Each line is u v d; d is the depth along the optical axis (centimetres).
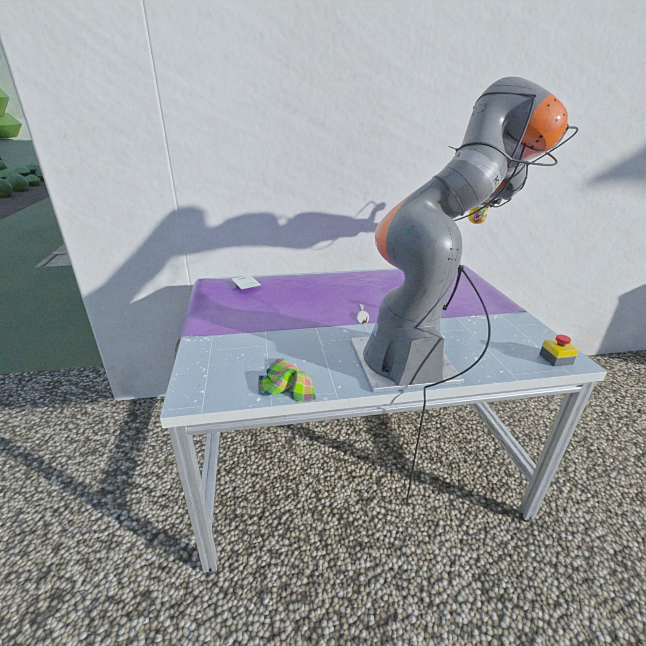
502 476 169.6
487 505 157.2
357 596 127.6
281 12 140.7
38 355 245.3
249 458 176.3
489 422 168.9
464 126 170.6
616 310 238.1
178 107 149.5
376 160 171.3
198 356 119.1
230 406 99.8
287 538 144.2
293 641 116.7
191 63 143.5
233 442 184.5
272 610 123.8
